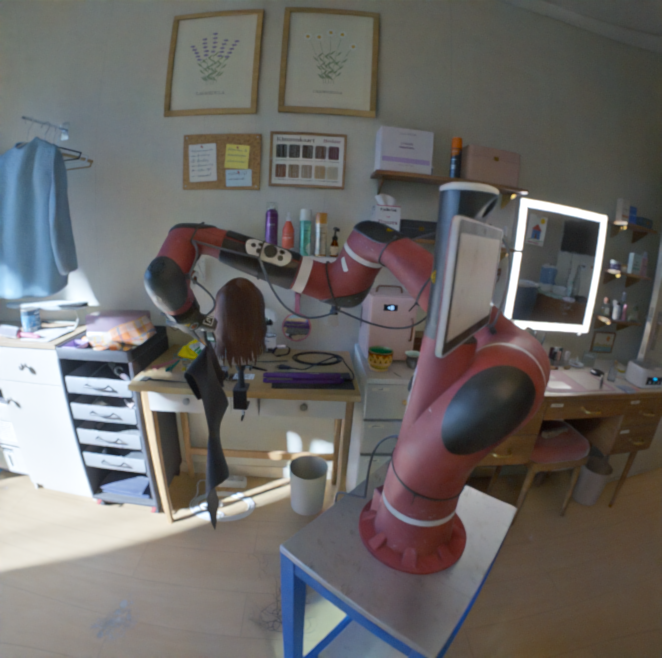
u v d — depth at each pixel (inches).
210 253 31.02
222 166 54.39
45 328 56.79
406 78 51.05
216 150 53.54
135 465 54.91
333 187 55.98
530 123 53.21
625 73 48.63
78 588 41.14
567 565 49.19
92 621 36.62
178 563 49.87
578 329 63.86
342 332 64.16
